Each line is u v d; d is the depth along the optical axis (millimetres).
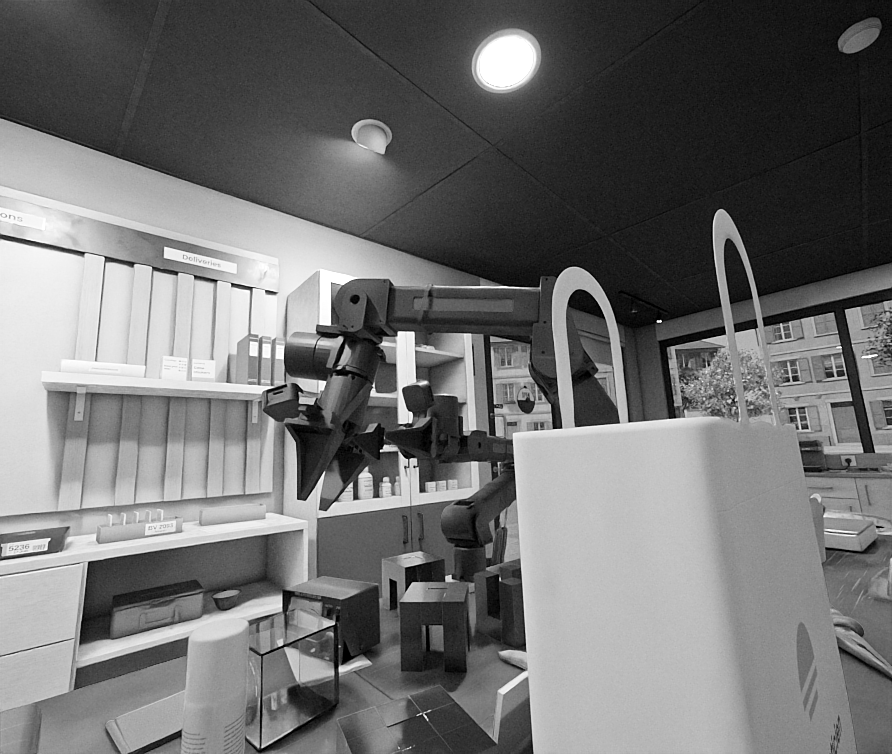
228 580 1889
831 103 1756
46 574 1206
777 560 195
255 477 2000
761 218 2623
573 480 190
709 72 1578
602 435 182
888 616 579
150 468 1764
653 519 164
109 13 1295
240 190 2139
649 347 4803
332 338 540
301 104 1638
